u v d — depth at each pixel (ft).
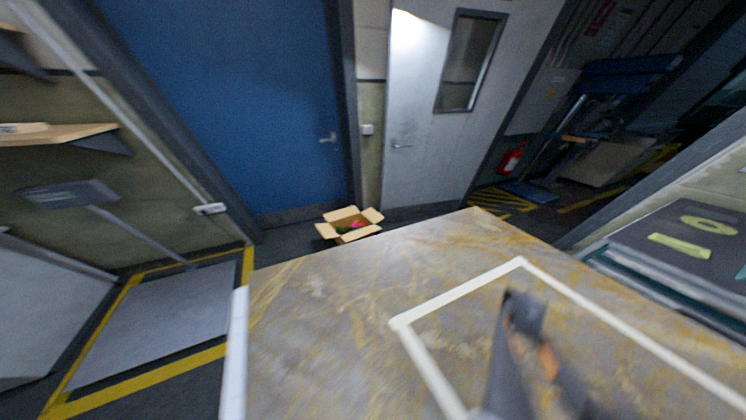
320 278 1.767
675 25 5.838
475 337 1.353
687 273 1.577
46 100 2.309
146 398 2.712
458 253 2.051
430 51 3.058
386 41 3.234
